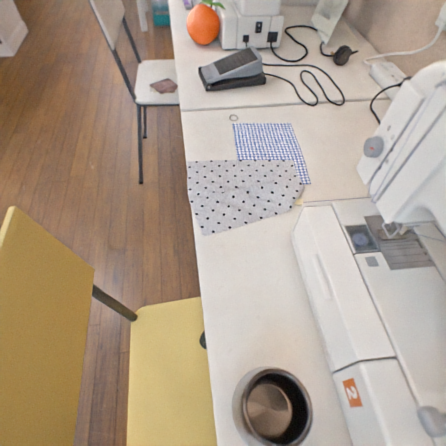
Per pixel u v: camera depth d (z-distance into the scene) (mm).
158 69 1341
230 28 801
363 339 293
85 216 1407
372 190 312
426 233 373
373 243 365
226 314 393
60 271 417
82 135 1766
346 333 301
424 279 335
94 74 2193
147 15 2891
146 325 658
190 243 1333
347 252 353
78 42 2500
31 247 369
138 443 532
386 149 284
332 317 331
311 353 367
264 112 675
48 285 385
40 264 379
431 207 241
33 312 349
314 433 319
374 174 309
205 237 466
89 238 1333
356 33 954
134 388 584
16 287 331
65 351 391
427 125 233
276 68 800
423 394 266
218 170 556
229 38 822
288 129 638
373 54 867
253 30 813
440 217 233
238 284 420
